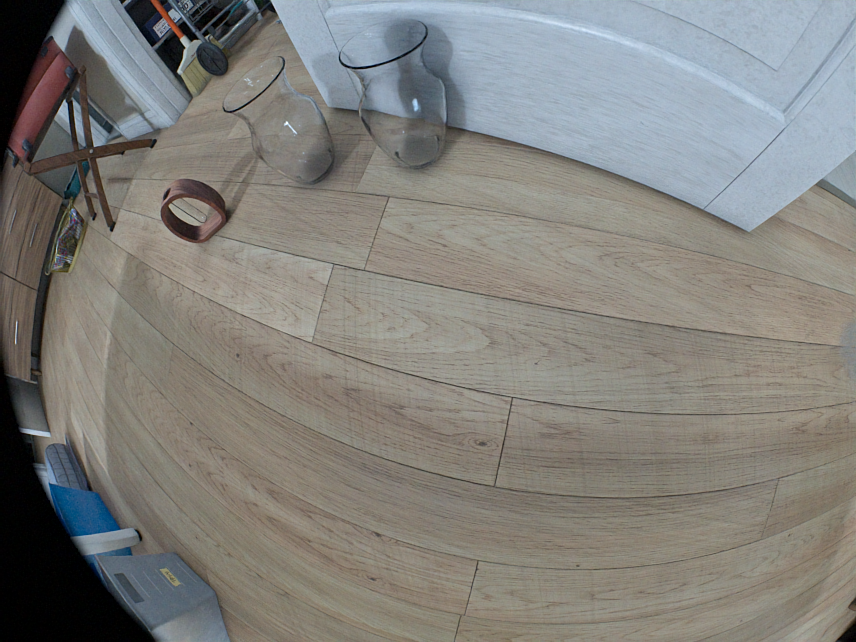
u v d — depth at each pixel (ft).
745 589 0.729
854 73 0.404
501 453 1.160
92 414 0.881
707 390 1.210
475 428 1.192
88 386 0.976
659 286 1.384
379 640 0.721
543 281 1.397
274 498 1.014
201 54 1.852
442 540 1.007
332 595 0.826
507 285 1.392
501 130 1.562
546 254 1.439
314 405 1.203
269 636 0.550
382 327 1.330
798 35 0.469
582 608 0.844
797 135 0.780
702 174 1.265
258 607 0.665
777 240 1.468
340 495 1.060
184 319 1.312
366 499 1.063
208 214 1.563
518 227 1.484
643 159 1.365
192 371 1.206
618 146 1.359
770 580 0.704
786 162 0.920
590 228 1.484
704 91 0.879
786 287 1.366
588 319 1.339
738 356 1.254
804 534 0.789
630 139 1.285
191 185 1.182
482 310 1.356
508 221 1.495
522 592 0.900
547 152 1.634
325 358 1.279
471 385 1.251
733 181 1.198
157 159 1.862
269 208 1.552
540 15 0.888
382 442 1.162
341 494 1.062
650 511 1.030
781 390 1.172
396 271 1.416
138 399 1.076
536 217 1.501
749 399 1.176
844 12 0.283
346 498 1.057
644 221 1.496
